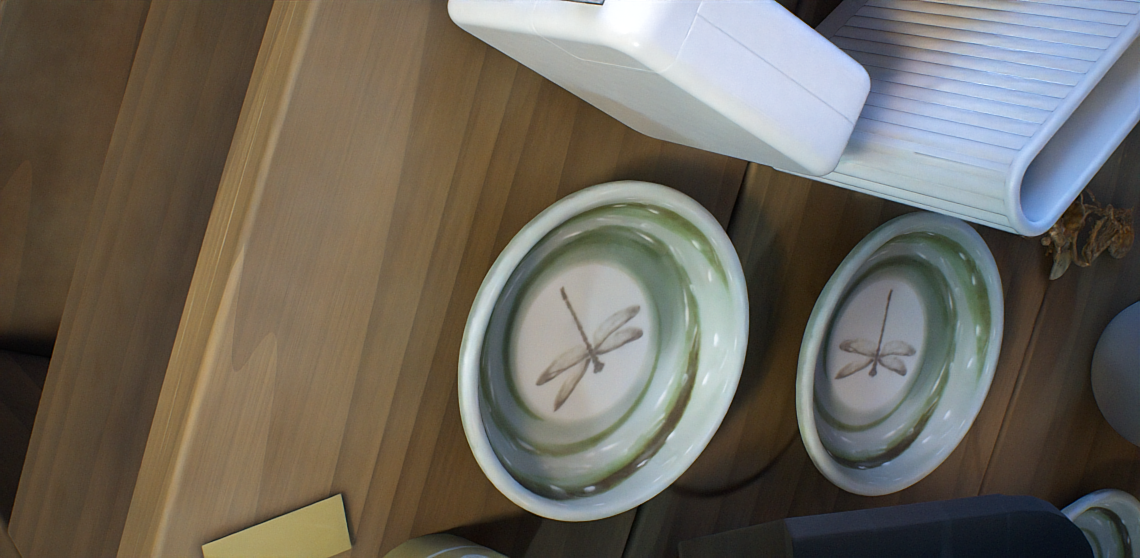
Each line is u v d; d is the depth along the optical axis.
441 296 0.376
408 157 0.361
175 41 0.438
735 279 0.401
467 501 0.397
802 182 0.441
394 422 0.377
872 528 0.128
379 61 0.350
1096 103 0.362
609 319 0.397
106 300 0.440
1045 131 0.331
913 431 0.478
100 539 0.406
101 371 0.431
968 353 0.482
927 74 0.374
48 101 0.733
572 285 0.387
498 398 0.379
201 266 0.356
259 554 0.360
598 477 0.400
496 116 0.373
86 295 0.457
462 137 0.368
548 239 0.374
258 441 0.355
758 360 0.449
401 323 0.371
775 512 0.470
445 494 0.392
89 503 0.418
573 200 0.363
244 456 0.354
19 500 0.473
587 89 0.360
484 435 0.363
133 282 0.424
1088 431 0.569
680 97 0.317
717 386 0.410
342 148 0.350
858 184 0.376
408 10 0.351
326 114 0.345
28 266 0.747
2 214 0.732
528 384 0.386
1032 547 0.128
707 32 0.301
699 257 0.400
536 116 0.380
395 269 0.366
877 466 0.466
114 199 0.454
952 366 0.483
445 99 0.363
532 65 0.361
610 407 0.405
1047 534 0.128
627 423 0.408
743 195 0.430
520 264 0.370
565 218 0.363
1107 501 0.547
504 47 0.353
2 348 0.749
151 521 0.350
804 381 0.427
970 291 0.475
